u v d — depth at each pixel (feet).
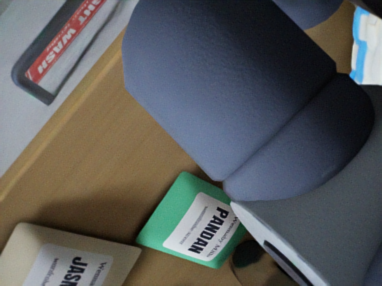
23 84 1.082
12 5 2.807
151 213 1.053
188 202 1.037
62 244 0.927
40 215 0.916
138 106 0.914
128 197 1.001
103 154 0.924
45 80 1.295
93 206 0.967
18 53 1.801
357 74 1.048
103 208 0.982
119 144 0.931
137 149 0.958
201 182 1.054
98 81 0.853
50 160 0.874
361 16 0.993
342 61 1.134
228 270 1.279
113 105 0.887
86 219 0.973
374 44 0.962
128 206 1.012
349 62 1.148
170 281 1.185
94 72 0.875
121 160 0.951
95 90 0.855
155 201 1.043
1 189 0.871
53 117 0.895
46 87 1.247
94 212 0.975
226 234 1.128
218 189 1.093
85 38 1.250
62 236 0.932
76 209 0.950
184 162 1.034
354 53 1.056
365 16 0.976
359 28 1.008
